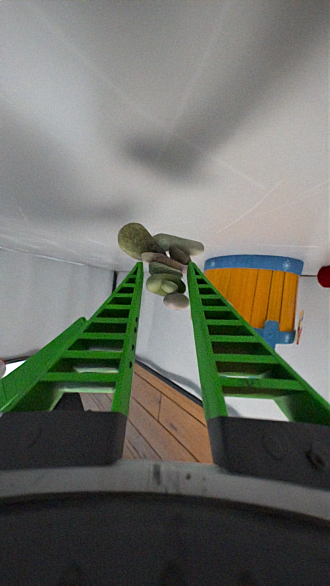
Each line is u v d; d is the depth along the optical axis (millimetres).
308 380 510
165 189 163
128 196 184
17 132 128
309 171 127
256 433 50
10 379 135
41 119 114
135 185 163
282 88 85
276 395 68
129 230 116
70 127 115
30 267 880
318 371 494
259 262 345
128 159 132
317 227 208
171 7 69
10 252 823
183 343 828
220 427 53
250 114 94
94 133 116
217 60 78
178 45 75
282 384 59
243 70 80
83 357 67
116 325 81
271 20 70
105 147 125
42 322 974
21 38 84
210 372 63
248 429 51
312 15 69
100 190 181
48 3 74
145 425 1070
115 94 93
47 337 1004
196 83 85
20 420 53
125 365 64
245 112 94
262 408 592
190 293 107
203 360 73
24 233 433
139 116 101
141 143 117
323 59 78
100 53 81
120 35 76
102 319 81
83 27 76
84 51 82
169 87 87
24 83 98
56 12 75
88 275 1119
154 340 970
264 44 74
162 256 118
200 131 104
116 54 80
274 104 90
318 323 498
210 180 144
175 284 107
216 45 75
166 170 138
